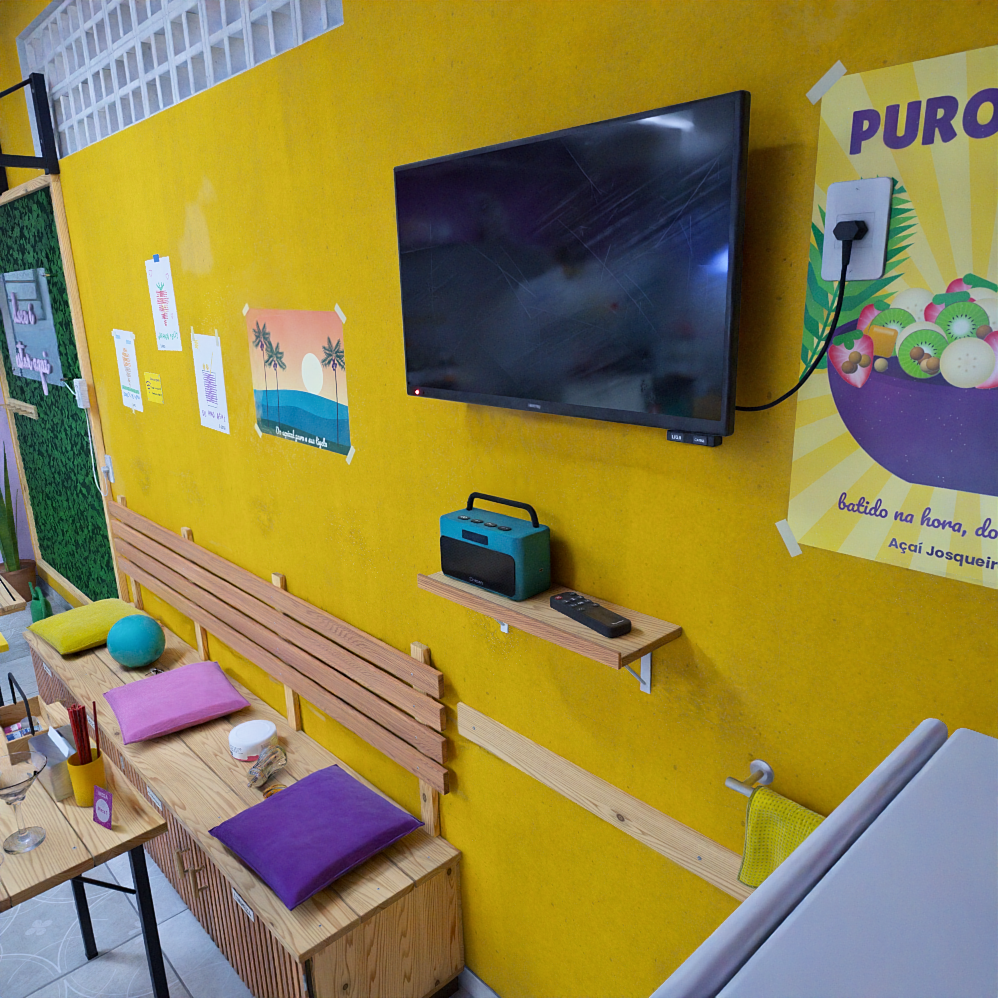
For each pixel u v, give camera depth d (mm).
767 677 1193
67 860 1477
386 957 1832
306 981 1690
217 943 2117
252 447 2346
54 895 2417
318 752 2364
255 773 2181
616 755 1468
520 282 1287
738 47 1031
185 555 2842
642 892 1491
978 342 895
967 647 972
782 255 1044
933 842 268
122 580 3579
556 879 1680
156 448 2955
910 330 945
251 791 2188
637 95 1155
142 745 2429
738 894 1302
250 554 2515
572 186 1169
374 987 1823
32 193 3410
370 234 1703
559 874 1669
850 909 240
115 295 2946
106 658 3024
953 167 879
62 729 1766
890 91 910
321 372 1965
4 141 3613
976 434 916
